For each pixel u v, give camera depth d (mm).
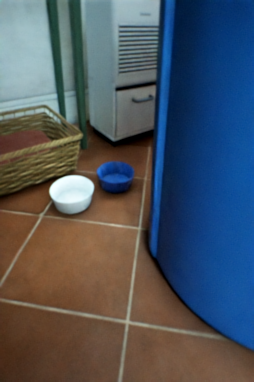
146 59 997
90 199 750
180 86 368
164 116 426
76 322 480
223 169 336
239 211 341
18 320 478
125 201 787
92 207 757
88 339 456
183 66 352
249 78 274
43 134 1012
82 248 627
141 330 473
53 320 481
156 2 929
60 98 1124
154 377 413
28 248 621
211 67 306
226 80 295
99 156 1021
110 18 858
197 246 423
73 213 727
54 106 1197
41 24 1037
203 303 460
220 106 311
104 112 1057
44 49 1082
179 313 503
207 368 426
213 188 359
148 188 850
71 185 813
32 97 1122
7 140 905
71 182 810
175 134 404
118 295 529
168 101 413
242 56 272
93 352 439
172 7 350
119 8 847
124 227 693
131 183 839
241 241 357
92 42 989
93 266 585
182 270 479
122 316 494
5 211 731
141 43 953
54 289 534
